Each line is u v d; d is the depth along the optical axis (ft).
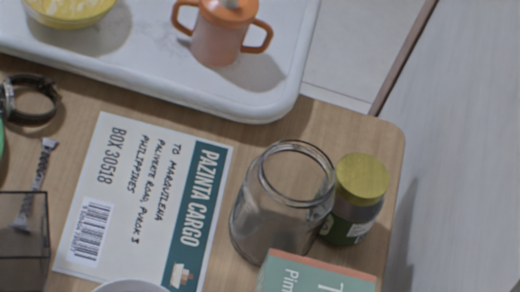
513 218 3.452
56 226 4.139
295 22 4.787
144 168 4.354
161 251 4.201
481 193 3.882
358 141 4.708
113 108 4.457
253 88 4.553
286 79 4.622
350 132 4.719
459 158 4.321
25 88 4.390
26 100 4.365
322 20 8.361
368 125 4.763
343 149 4.666
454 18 5.154
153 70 4.463
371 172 4.220
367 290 4.072
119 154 4.353
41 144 4.288
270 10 4.783
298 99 4.729
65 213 4.175
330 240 4.370
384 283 4.978
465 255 3.855
